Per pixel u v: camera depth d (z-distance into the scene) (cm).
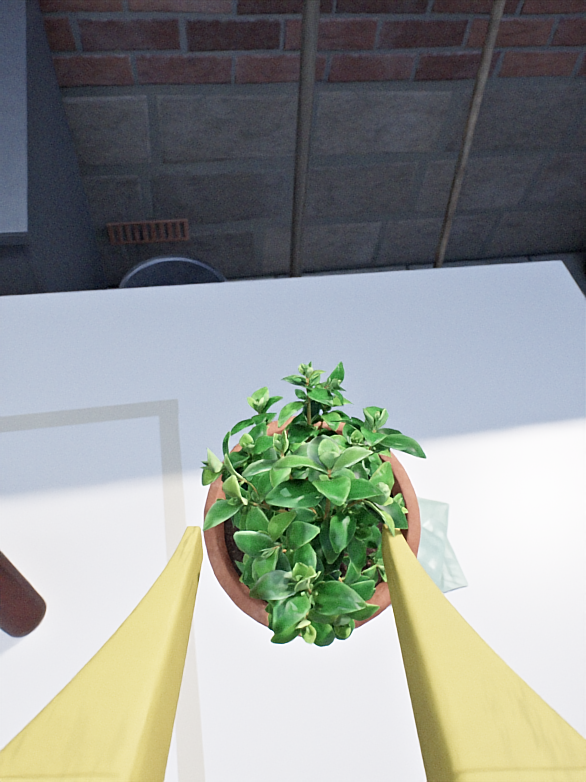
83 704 10.3
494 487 66.9
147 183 155.7
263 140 151.9
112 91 134.9
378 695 53.3
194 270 158.1
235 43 131.2
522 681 10.6
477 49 143.4
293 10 128.0
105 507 61.7
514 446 70.4
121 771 9.2
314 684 53.4
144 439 66.9
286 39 132.5
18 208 81.2
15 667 52.3
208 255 179.7
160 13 123.9
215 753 49.7
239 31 129.4
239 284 82.8
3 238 80.6
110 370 72.2
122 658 11.3
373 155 162.1
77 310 77.5
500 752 9.3
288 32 131.4
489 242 199.0
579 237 205.6
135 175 153.1
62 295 78.9
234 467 17.9
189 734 50.3
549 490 67.2
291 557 16.1
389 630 56.7
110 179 152.7
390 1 130.5
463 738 9.5
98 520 60.8
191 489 63.7
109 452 65.6
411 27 136.0
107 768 9.2
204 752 49.7
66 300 78.4
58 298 78.5
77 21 122.1
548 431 72.1
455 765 9.2
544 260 206.8
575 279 202.0
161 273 158.2
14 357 72.2
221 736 50.5
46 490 62.3
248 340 76.9
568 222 198.4
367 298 83.2
